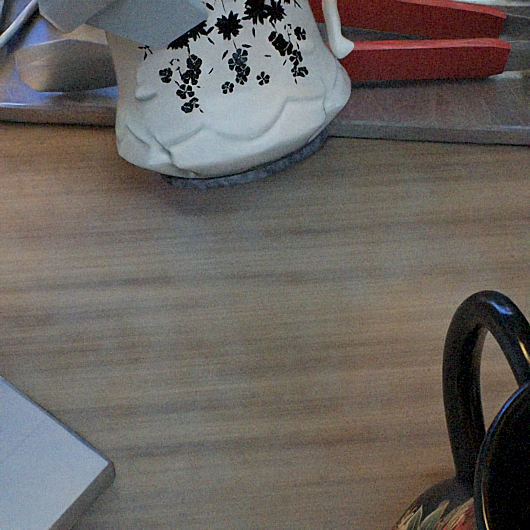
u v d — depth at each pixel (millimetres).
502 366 400
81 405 386
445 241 430
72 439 364
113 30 311
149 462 375
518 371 257
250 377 395
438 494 310
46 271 417
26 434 365
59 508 351
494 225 435
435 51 456
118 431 381
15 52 443
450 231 433
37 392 389
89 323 405
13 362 395
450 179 448
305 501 369
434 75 469
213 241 427
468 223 436
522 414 226
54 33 483
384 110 463
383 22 481
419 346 404
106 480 363
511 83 474
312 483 373
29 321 405
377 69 463
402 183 446
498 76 476
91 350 399
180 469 374
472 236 432
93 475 357
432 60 461
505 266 425
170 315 408
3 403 371
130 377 393
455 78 475
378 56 456
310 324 408
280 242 428
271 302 412
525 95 471
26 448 362
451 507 297
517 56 466
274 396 391
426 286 419
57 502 352
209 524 364
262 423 385
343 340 404
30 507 351
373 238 430
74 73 454
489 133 450
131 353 399
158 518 364
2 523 347
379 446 381
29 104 447
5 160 446
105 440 379
